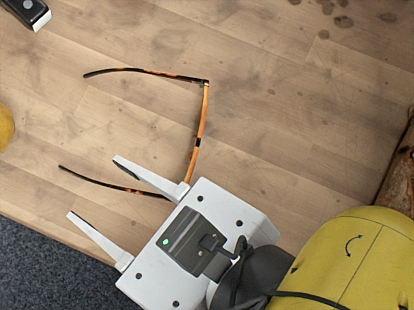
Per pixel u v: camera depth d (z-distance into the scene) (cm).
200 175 111.7
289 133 112.4
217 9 117.4
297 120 112.7
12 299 188.2
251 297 79.5
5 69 117.0
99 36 117.4
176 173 111.9
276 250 83.2
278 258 81.9
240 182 111.1
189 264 79.7
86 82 115.8
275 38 115.8
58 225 111.1
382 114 112.2
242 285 80.4
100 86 115.6
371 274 62.4
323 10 116.4
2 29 118.5
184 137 113.1
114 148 113.3
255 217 86.5
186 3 117.9
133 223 110.6
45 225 111.2
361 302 61.2
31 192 112.4
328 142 111.7
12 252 190.8
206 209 89.4
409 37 114.7
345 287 62.0
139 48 116.6
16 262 190.2
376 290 61.7
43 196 112.2
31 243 191.1
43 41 117.7
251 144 112.3
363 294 61.6
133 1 118.4
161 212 110.7
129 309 186.1
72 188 112.2
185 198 91.2
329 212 109.4
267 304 66.3
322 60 114.6
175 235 79.2
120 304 186.5
